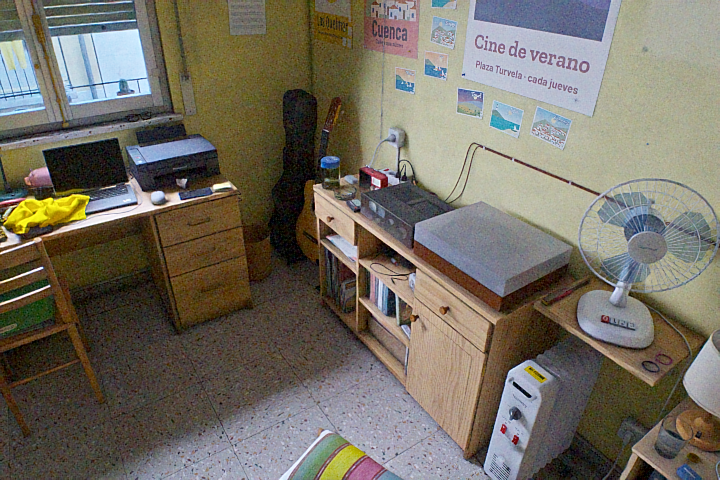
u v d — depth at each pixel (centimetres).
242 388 215.8
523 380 141.5
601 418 174.0
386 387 217.6
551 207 168.0
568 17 142.3
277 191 285.4
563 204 163.4
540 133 163.2
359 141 264.2
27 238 185.5
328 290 261.9
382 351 226.9
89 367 197.4
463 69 184.7
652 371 121.7
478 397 166.6
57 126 229.0
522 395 138.8
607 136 142.9
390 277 203.5
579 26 140.2
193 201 217.0
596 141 146.5
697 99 118.8
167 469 179.7
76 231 193.4
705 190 123.3
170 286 231.0
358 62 243.7
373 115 245.7
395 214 184.4
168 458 183.9
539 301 148.0
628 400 161.8
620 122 138.2
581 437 184.0
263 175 301.3
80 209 201.9
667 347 130.0
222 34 249.9
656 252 118.2
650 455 118.1
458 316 161.5
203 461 183.2
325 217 228.7
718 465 115.0
